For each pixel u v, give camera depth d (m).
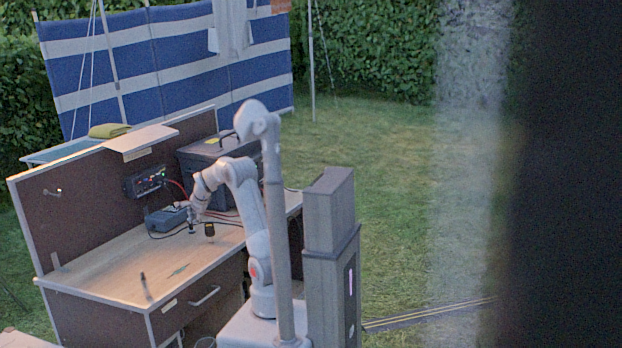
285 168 5.310
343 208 1.776
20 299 3.417
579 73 0.118
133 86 4.688
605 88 0.116
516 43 0.130
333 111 7.007
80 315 2.057
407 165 5.346
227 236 2.317
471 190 4.830
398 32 6.629
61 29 4.018
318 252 1.750
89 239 2.200
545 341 0.150
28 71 4.206
